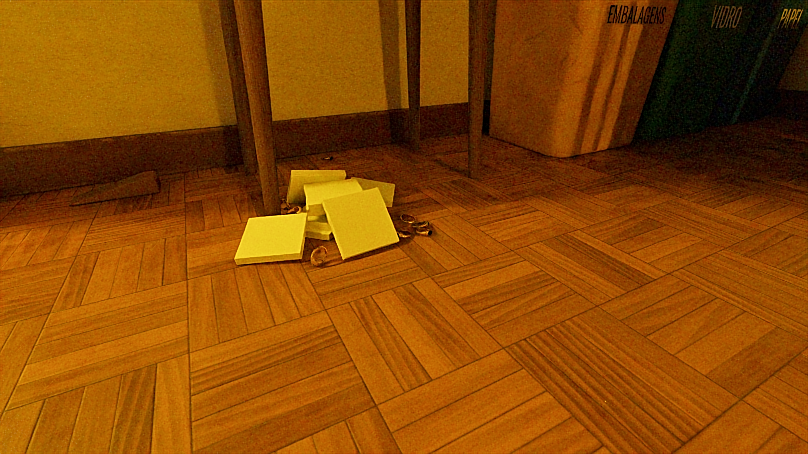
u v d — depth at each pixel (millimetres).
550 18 728
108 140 658
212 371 300
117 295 388
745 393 279
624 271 423
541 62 771
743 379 291
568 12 691
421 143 920
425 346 323
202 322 351
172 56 661
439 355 314
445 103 958
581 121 775
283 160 801
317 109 815
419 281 408
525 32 788
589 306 369
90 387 287
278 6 704
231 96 729
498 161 788
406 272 423
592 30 683
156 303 376
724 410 267
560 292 389
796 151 843
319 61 777
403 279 411
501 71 876
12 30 560
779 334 334
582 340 328
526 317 355
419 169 744
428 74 903
